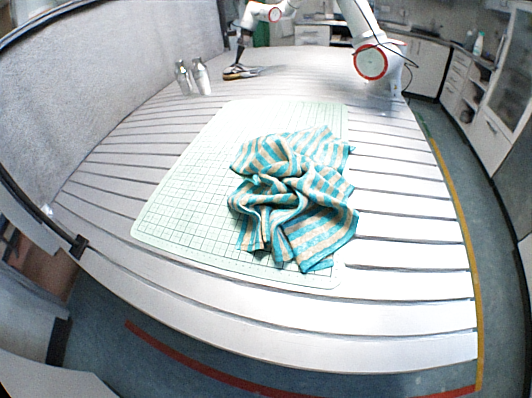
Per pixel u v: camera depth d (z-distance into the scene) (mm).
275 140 398
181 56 1043
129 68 692
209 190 414
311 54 1205
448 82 1861
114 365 536
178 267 301
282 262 308
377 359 204
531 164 762
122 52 613
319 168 390
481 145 1356
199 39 1150
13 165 218
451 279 265
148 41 745
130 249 318
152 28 728
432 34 1725
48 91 312
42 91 283
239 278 293
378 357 205
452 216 347
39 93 271
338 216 357
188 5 904
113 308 767
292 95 718
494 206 1156
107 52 534
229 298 271
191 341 727
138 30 649
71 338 533
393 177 424
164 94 893
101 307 750
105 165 513
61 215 369
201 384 587
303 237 324
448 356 183
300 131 499
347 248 322
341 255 312
